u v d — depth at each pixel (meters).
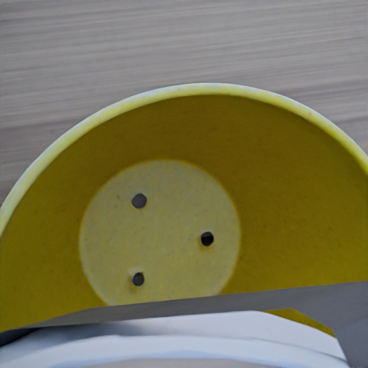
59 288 0.222
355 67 0.254
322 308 0.064
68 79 0.231
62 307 0.221
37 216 0.201
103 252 0.237
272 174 0.225
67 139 0.164
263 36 0.245
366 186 0.189
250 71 0.245
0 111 0.228
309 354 0.060
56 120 0.232
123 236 0.238
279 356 0.058
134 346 0.058
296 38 0.247
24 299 0.201
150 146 0.227
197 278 0.246
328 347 0.101
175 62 0.239
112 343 0.059
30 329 0.105
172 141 0.226
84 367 0.055
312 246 0.224
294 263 0.231
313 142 0.194
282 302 0.069
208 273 0.247
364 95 0.256
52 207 0.211
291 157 0.211
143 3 0.234
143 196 0.242
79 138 0.176
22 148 0.231
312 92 0.251
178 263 0.244
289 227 0.231
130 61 0.235
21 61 0.227
